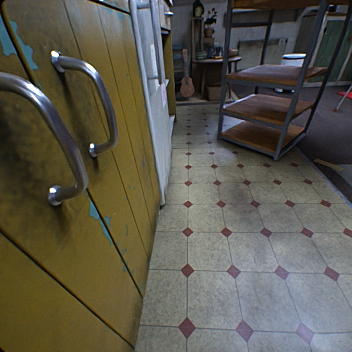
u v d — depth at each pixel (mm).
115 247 336
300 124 1595
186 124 1744
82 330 224
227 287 606
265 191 956
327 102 2014
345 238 719
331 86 2539
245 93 2509
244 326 523
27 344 148
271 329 514
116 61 343
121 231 355
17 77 115
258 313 545
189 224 819
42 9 170
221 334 512
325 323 516
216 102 2254
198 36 2739
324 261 654
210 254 701
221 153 1285
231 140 1360
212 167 1157
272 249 701
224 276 634
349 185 955
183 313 556
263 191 957
